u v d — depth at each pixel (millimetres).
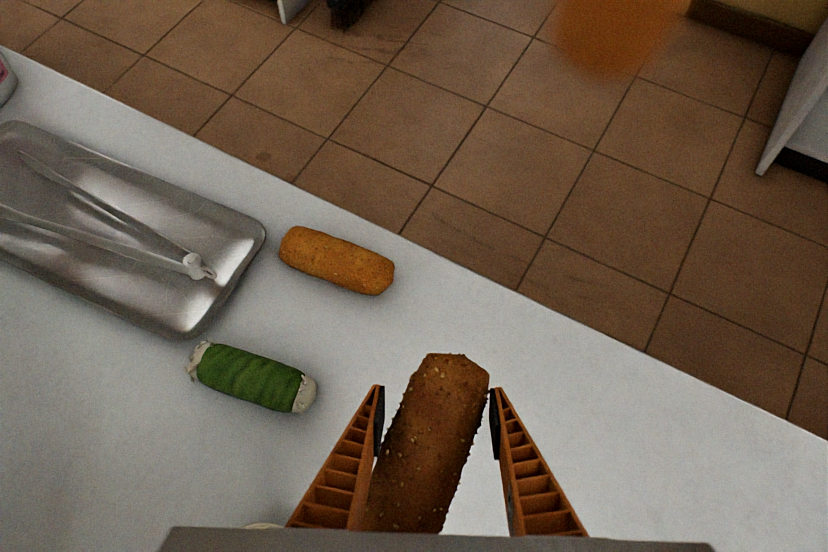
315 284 585
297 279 587
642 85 1936
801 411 1464
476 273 592
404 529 262
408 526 262
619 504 496
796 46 1970
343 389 538
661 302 1593
